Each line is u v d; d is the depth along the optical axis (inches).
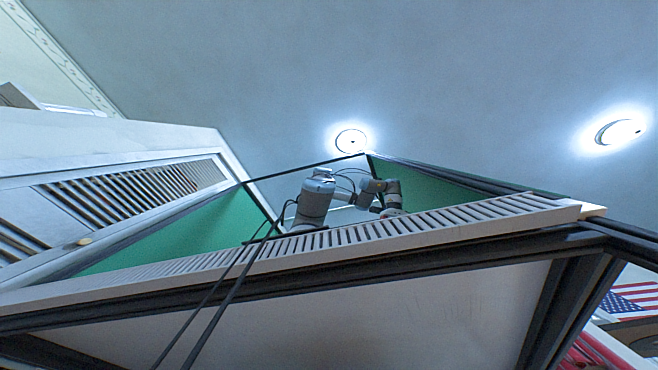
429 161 65.99
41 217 20.85
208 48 49.77
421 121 58.87
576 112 56.87
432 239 7.01
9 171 19.23
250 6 45.30
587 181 69.34
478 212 7.31
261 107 57.34
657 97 54.41
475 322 11.44
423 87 53.90
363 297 10.12
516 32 47.18
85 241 22.70
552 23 46.19
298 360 15.27
